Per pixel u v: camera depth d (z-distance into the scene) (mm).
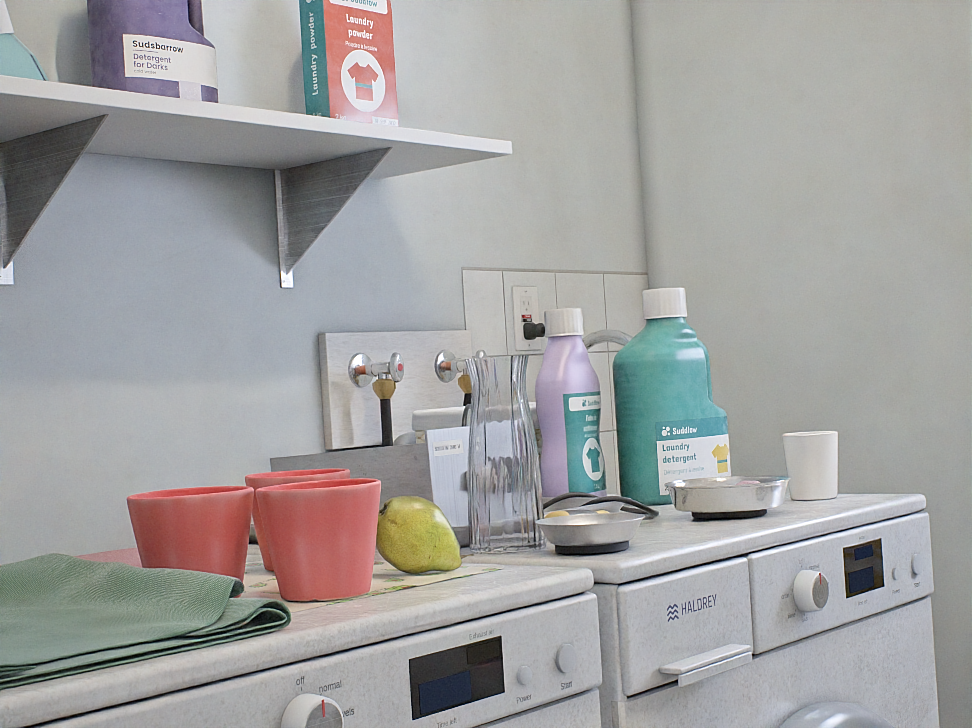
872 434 2730
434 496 1695
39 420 1957
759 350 2876
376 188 2458
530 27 2792
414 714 1202
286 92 2319
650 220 3029
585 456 1993
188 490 1376
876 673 1822
